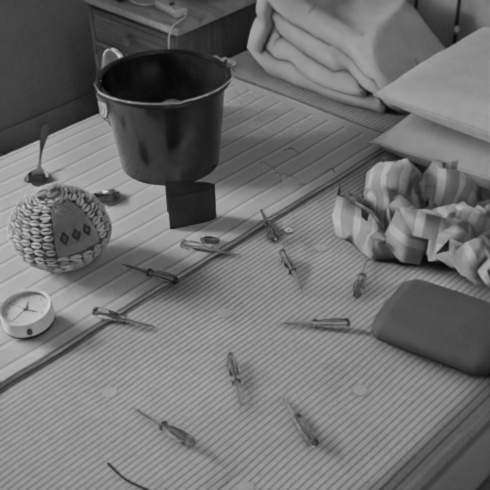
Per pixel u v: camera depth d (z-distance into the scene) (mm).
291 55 2706
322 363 1799
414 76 2288
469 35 2446
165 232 2164
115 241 2140
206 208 2173
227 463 1609
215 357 1821
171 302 1961
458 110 2181
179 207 2147
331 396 1729
